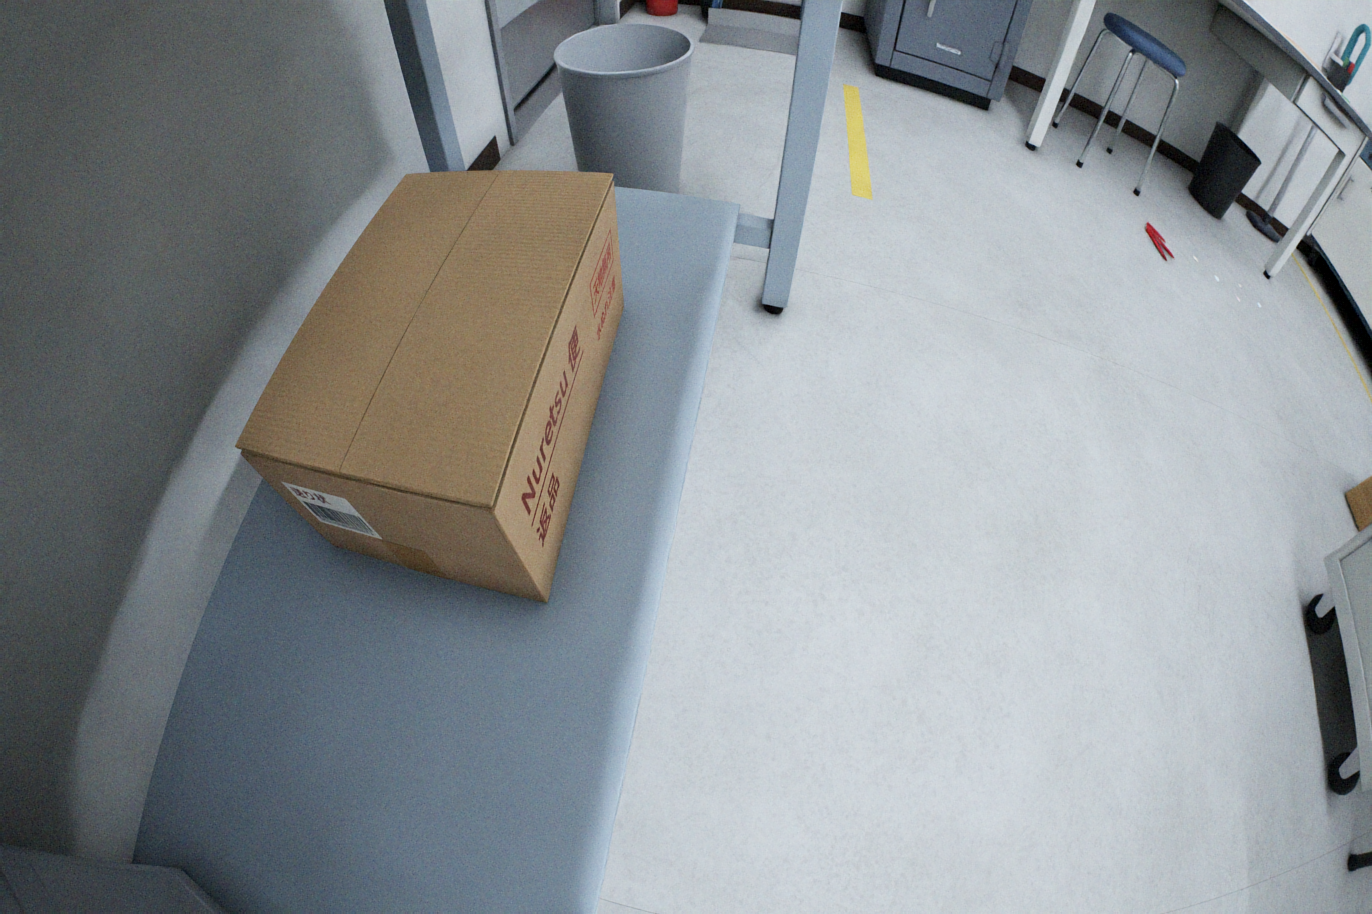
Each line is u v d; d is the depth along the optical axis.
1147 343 0.891
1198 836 0.427
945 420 0.761
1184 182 1.434
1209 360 0.890
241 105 0.423
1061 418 0.773
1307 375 0.926
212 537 0.506
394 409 0.344
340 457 0.323
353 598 0.443
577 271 0.426
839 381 0.790
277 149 0.503
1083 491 0.703
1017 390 0.798
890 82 1.420
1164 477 0.720
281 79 0.470
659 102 0.750
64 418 0.279
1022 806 0.490
